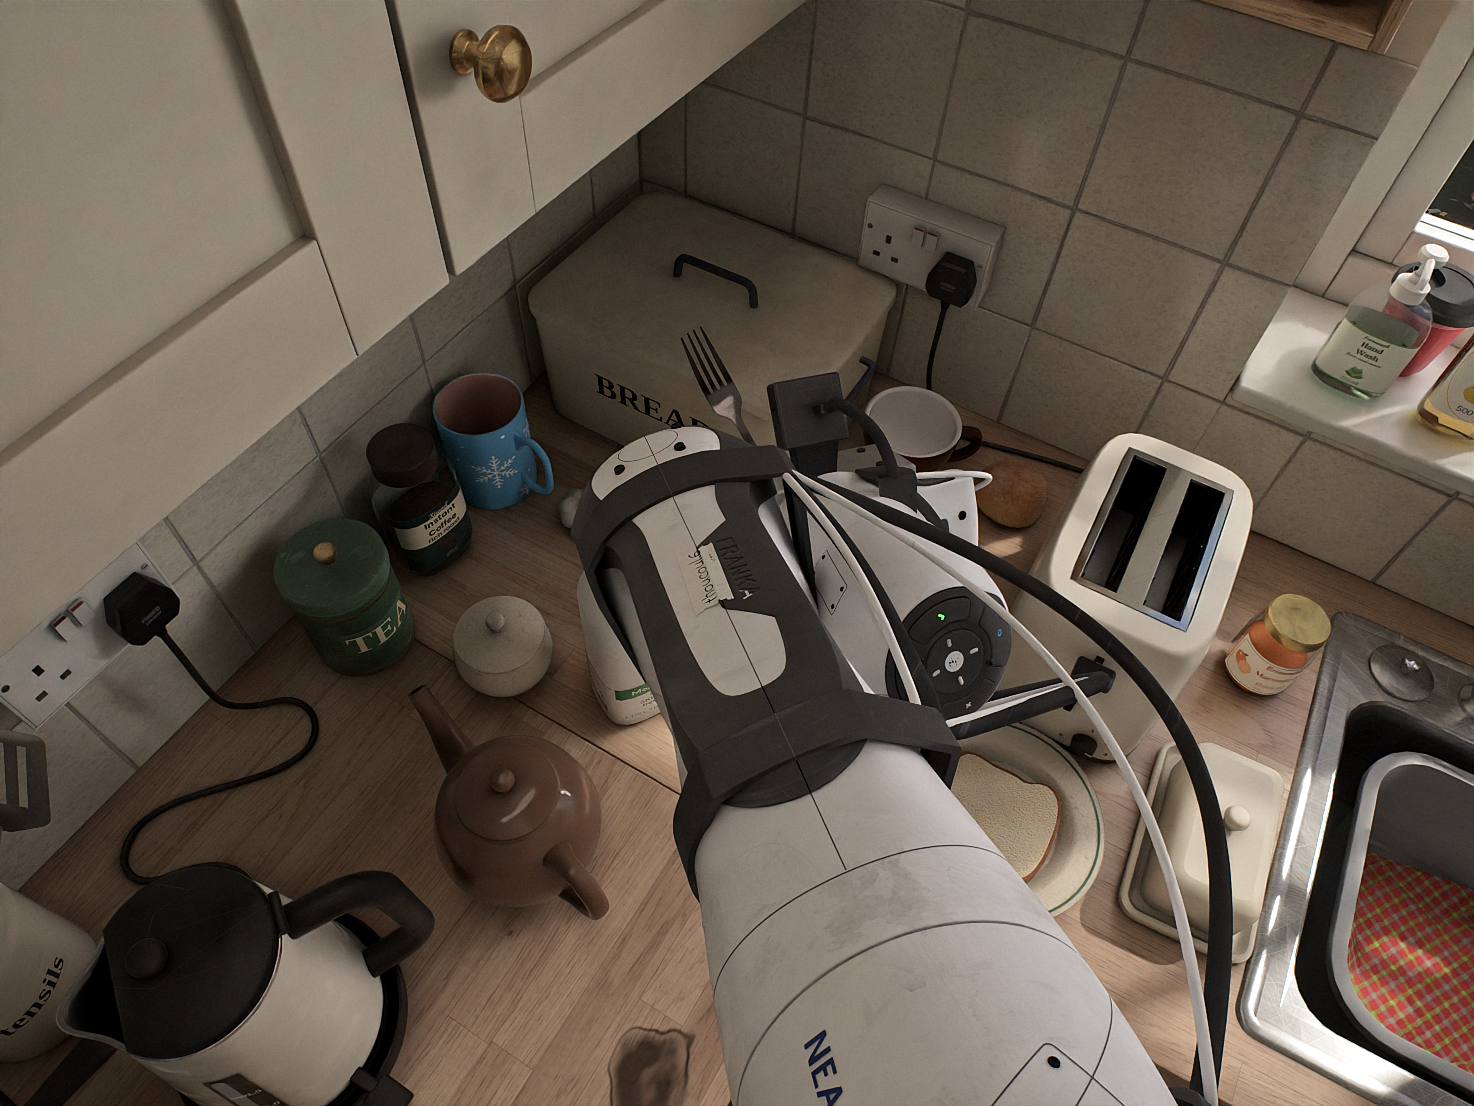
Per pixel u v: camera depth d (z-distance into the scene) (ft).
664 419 3.496
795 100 3.365
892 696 1.426
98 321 1.161
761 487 1.436
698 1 1.973
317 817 2.845
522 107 1.645
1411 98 2.930
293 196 1.332
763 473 1.388
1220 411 3.354
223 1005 1.869
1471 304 2.963
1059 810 2.877
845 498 1.422
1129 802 2.970
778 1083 0.766
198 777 2.902
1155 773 2.984
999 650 1.470
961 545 1.394
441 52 1.427
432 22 1.385
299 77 1.231
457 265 1.679
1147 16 2.607
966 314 3.632
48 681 2.321
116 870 2.722
